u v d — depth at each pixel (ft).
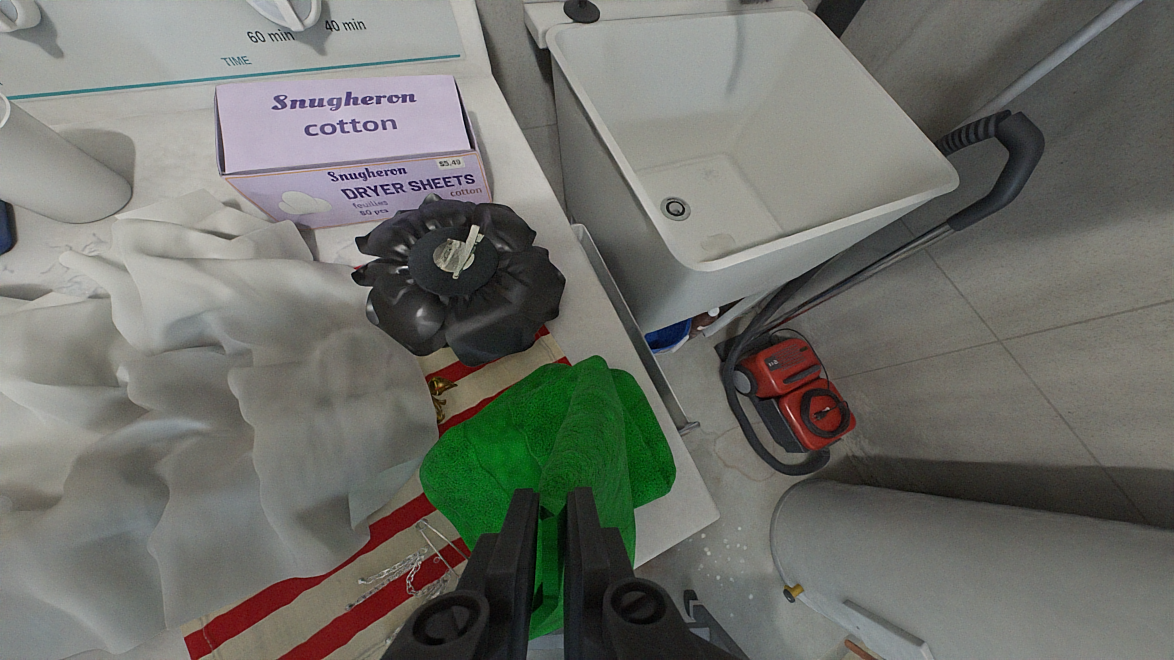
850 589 2.638
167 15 0.802
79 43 0.780
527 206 1.007
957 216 1.954
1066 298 2.060
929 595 2.098
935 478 3.257
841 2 2.228
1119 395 2.020
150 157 0.866
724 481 3.798
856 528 2.765
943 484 3.208
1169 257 1.699
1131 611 1.427
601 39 1.727
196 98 0.919
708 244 2.609
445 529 0.701
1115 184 1.756
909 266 2.756
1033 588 1.710
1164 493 2.010
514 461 0.661
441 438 0.678
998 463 2.729
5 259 0.736
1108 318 1.945
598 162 1.631
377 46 0.990
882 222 1.865
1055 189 1.937
